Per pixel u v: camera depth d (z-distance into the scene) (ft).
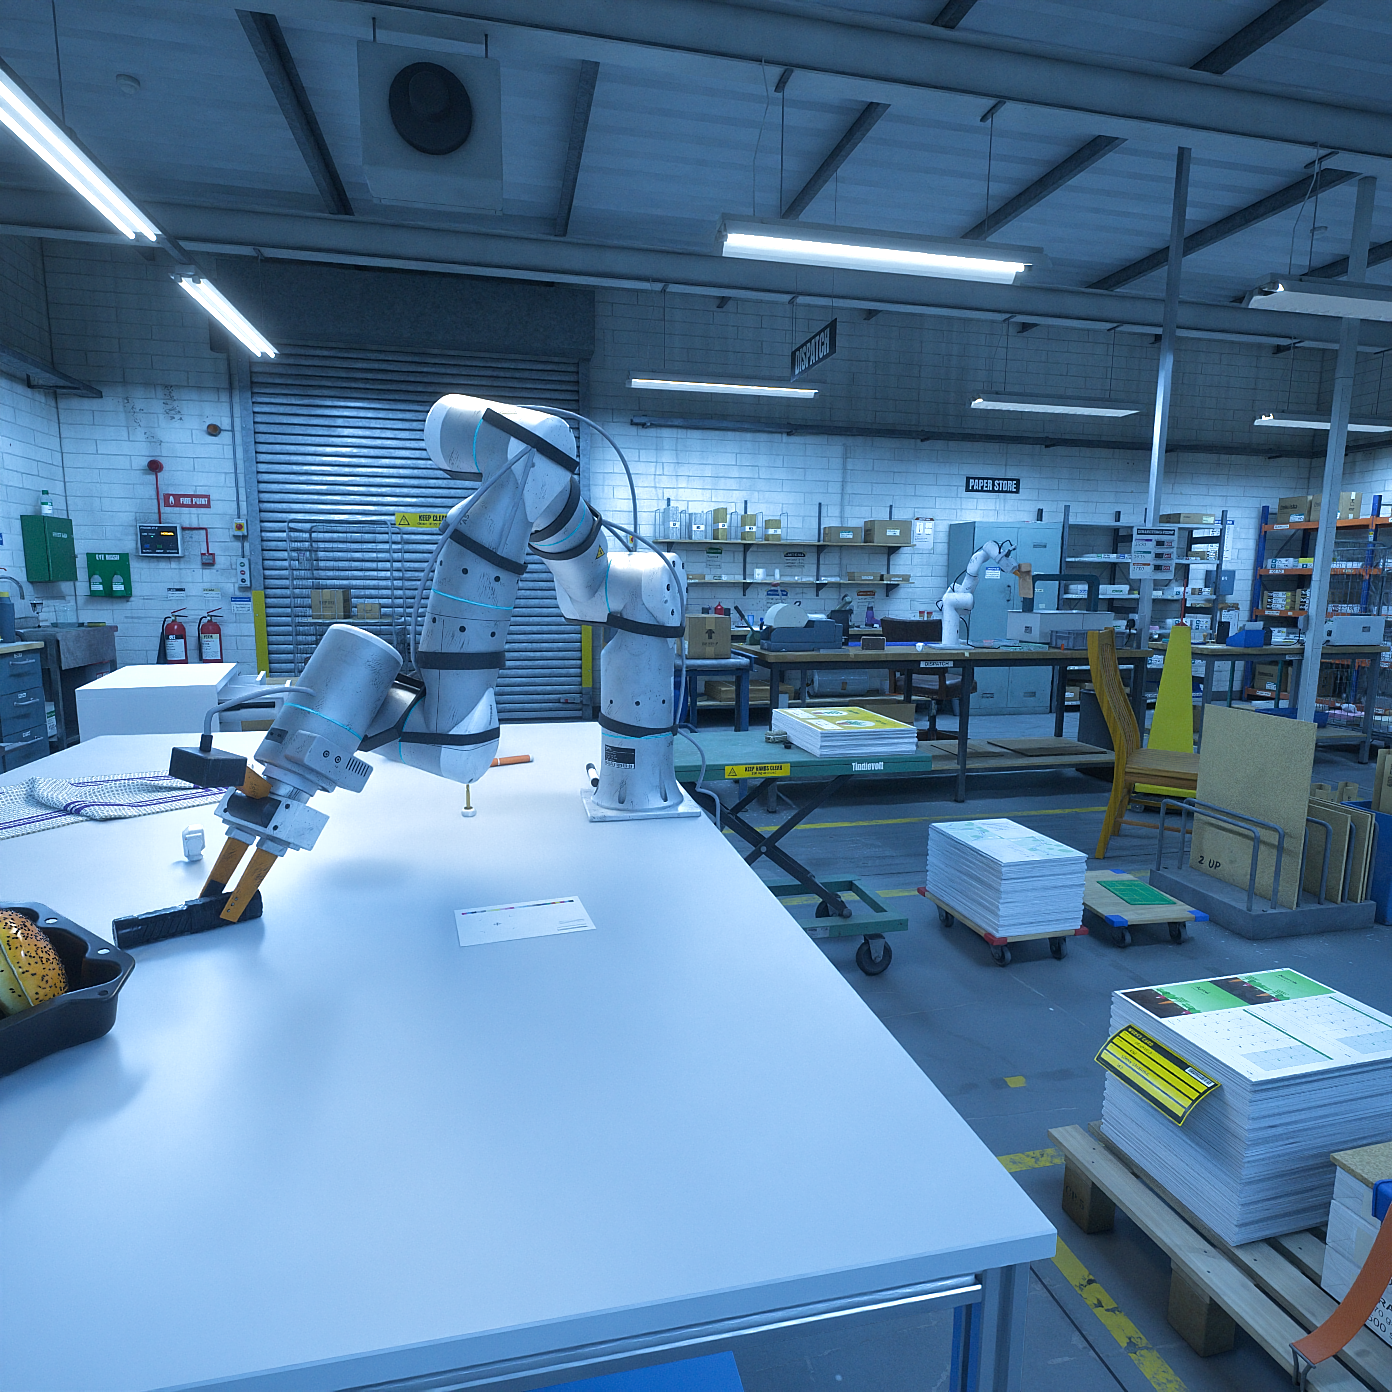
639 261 20.166
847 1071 2.227
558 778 5.458
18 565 19.373
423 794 5.025
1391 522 25.222
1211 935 10.106
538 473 3.349
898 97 12.283
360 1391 1.473
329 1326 1.456
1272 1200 4.767
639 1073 2.209
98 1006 2.294
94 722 9.078
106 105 15.065
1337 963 9.388
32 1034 2.176
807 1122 2.016
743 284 20.788
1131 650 16.341
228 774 2.961
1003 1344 1.762
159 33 13.047
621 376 24.211
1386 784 10.471
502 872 3.707
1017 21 12.587
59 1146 1.907
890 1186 1.805
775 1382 4.424
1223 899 10.378
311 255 18.541
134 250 21.142
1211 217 19.251
